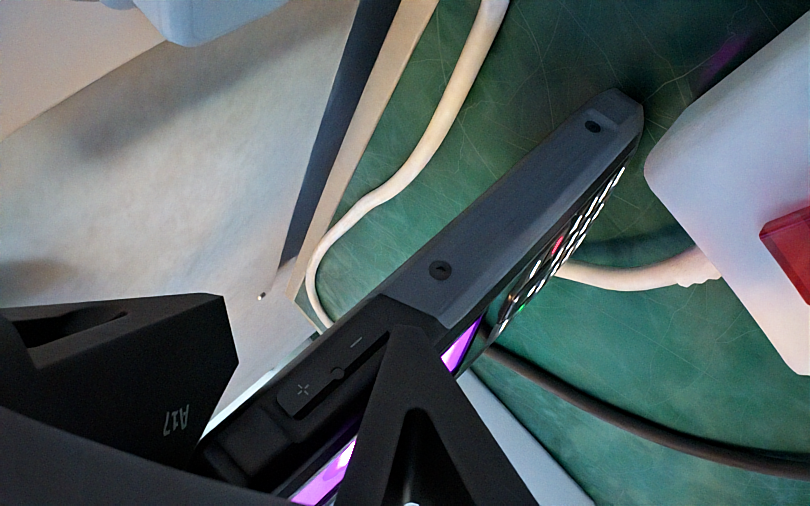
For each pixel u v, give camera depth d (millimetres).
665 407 192
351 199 276
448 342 90
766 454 162
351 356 81
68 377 52
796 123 70
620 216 154
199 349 82
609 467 254
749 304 98
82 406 55
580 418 245
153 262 209
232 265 307
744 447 169
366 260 311
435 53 168
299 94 186
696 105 100
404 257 274
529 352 242
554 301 205
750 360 146
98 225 150
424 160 199
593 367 212
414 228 248
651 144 131
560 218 103
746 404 157
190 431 81
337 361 81
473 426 67
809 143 70
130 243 178
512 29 140
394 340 81
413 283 89
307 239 360
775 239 85
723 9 96
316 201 389
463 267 91
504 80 155
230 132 170
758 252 89
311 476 78
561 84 141
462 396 71
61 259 147
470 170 193
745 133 78
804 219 78
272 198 262
